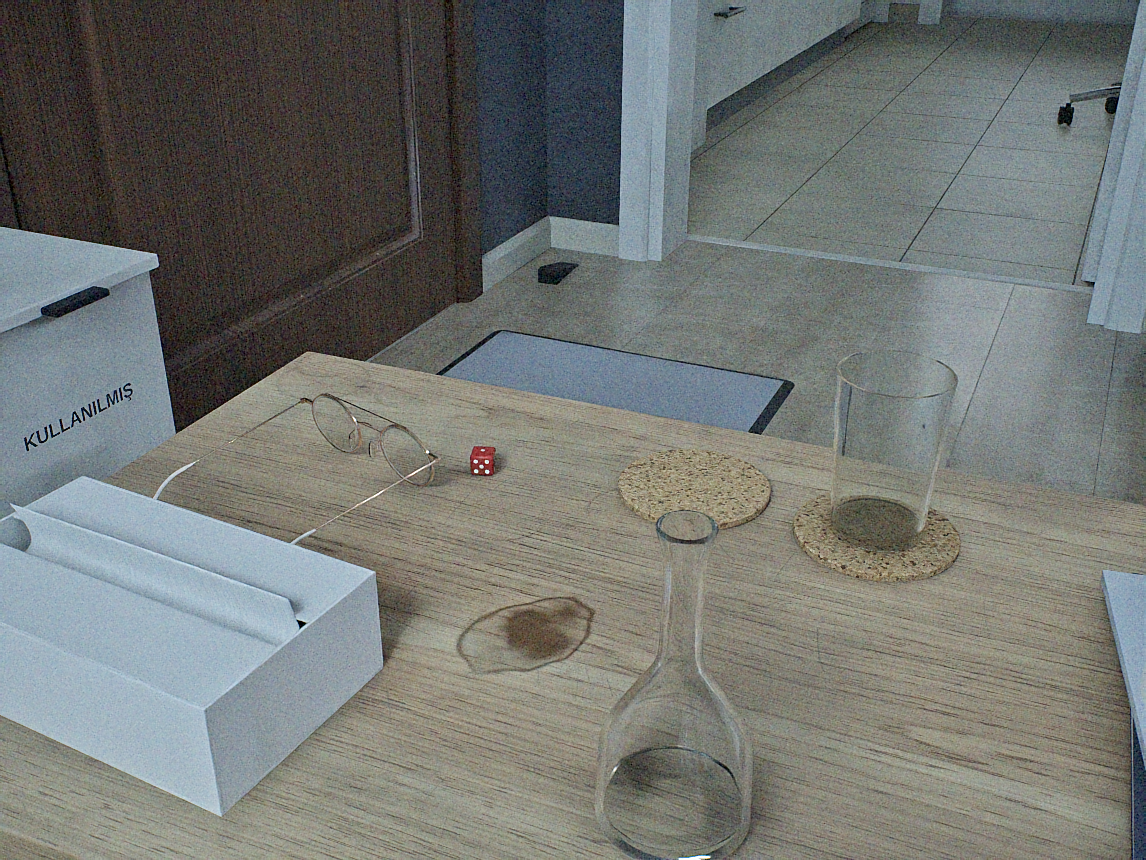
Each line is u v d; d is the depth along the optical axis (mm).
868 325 2178
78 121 1370
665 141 2383
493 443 855
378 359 2038
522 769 562
